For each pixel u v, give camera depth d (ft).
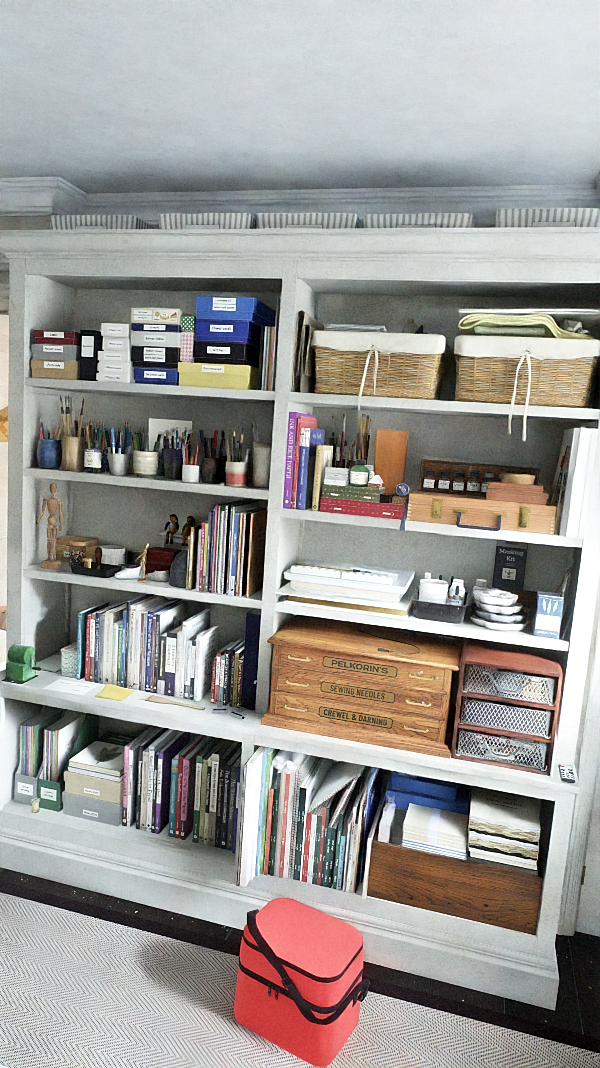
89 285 8.260
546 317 6.457
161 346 7.350
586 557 6.448
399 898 7.033
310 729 7.099
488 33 4.559
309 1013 5.787
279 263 6.850
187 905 7.589
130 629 7.852
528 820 6.814
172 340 7.297
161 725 7.478
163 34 4.840
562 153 6.322
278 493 7.141
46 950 6.947
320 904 7.242
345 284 7.219
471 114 5.696
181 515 8.542
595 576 6.448
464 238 6.202
